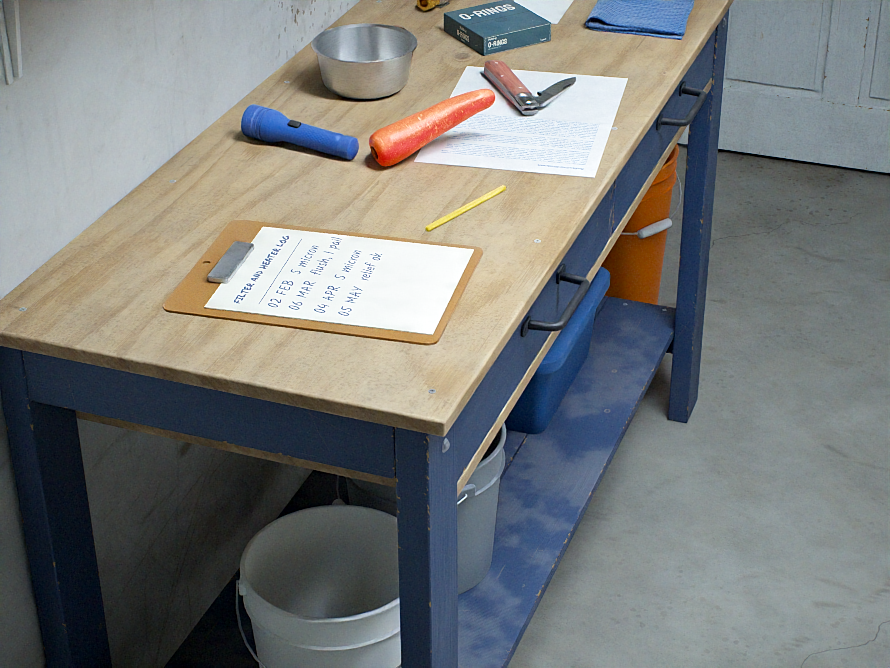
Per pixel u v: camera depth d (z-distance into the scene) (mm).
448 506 1875
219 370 1792
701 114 2950
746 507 3046
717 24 2694
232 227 2066
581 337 2998
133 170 2165
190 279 1955
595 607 2814
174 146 2256
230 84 2379
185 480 2466
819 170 4237
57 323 1878
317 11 2613
